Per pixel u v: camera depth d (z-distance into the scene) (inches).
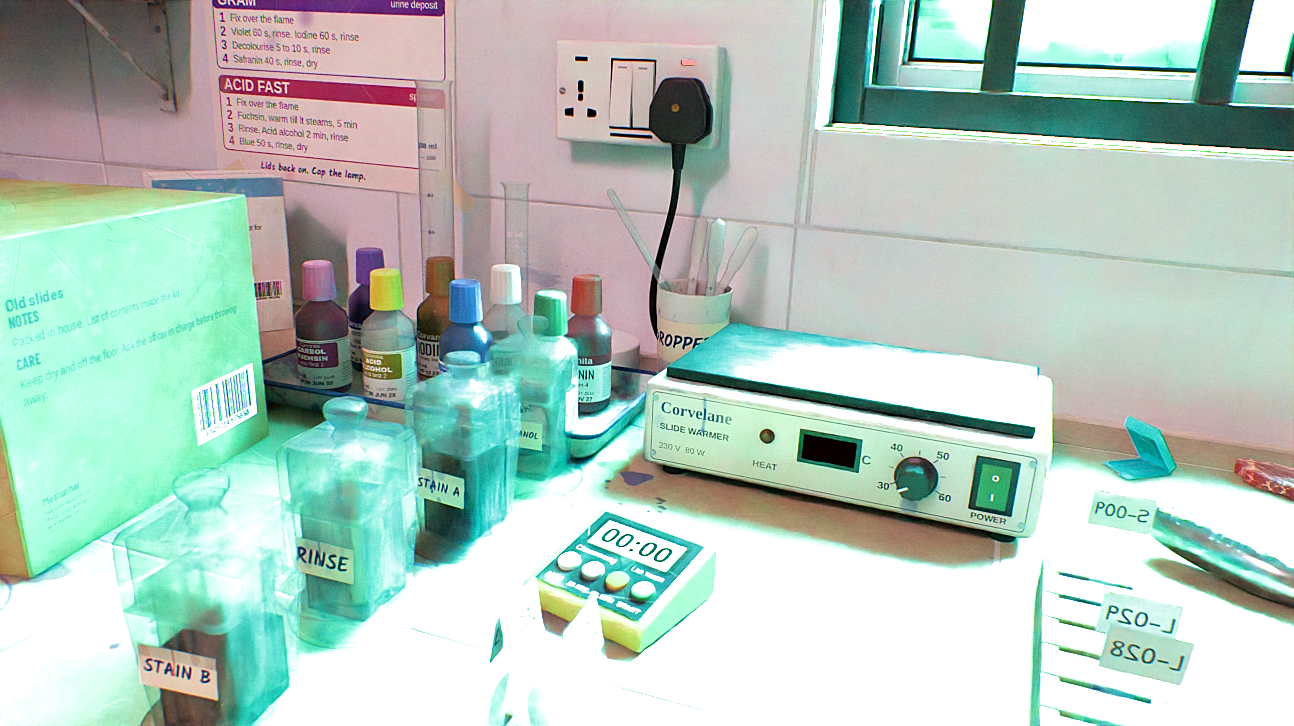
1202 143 28.27
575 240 33.68
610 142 30.92
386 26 33.88
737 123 30.36
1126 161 26.58
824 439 21.28
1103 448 26.68
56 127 41.40
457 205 34.91
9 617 16.33
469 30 32.84
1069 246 27.78
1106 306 27.87
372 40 34.25
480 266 35.43
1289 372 26.58
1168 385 27.86
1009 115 30.01
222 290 22.26
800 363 23.71
